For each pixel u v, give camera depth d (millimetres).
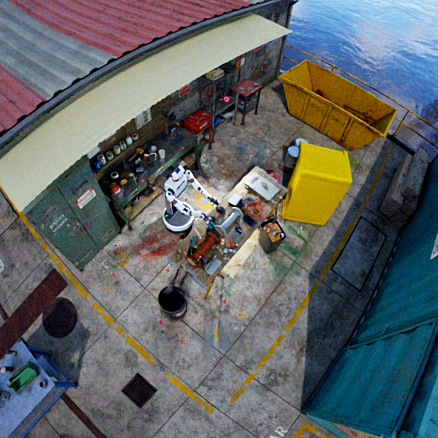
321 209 4681
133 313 4253
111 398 3628
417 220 4462
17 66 2831
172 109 4761
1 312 4062
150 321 4212
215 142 5944
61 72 2778
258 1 4176
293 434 3476
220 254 3938
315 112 5909
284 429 3515
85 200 3599
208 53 3557
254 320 4283
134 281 4491
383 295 4051
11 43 3069
